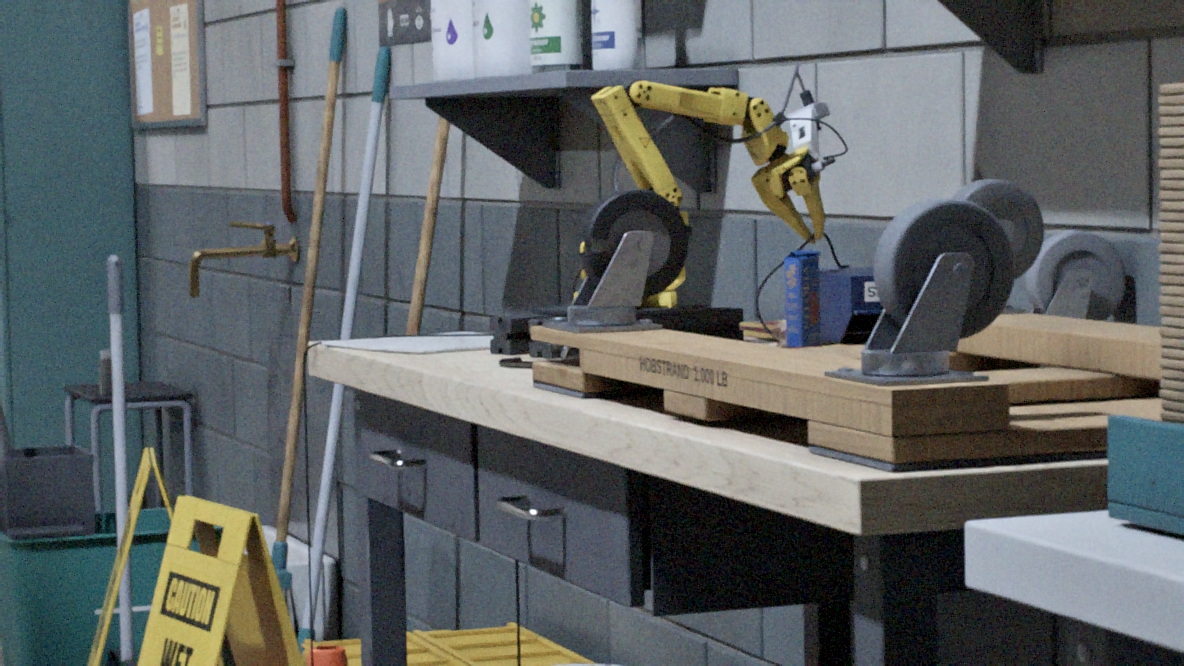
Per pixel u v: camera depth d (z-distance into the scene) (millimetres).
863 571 1983
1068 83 3000
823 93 3586
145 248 7874
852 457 1972
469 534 2829
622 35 3887
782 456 2025
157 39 7515
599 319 2540
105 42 7919
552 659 4453
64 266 7919
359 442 3252
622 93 2996
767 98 3754
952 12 3022
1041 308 2869
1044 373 2378
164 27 7423
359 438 3251
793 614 3749
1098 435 1965
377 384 3017
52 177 7892
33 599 5429
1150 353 2293
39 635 5441
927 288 1965
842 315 3057
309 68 6049
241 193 6720
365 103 5638
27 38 7844
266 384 6562
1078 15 2973
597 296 2545
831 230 3580
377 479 3148
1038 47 3050
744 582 2435
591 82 3769
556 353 2959
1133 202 2886
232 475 6947
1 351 7912
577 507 2518
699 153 3934
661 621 4225
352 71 5720
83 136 7915
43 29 7858
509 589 4899
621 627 4374
